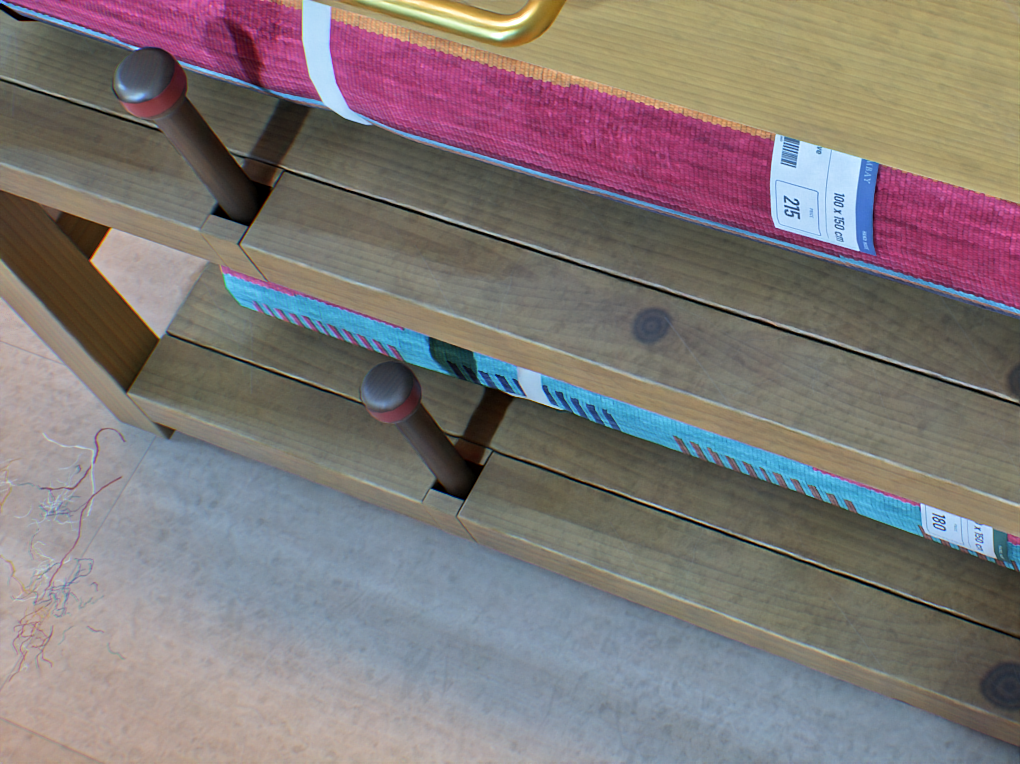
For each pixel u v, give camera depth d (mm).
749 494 1778
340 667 1870
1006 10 958
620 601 1843
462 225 1522
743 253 1466
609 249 1489
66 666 1923
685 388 1434
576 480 1819
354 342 1854
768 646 1751
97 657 1921
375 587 1894
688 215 1434
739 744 1771
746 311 1448
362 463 1862
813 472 1688
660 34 1092
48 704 1911
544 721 1813
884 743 1747
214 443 1944
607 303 1472
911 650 1696
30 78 1653
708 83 1110
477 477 1845
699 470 1796
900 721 1752
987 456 1372
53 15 1603
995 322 1408
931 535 1673
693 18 1068
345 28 1483
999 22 967
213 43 1534
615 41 1116
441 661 1853
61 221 1851
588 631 1838
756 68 1080
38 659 1932
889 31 1008
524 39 1061
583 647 1833
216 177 1530
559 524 1801
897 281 1400
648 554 1774
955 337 1410
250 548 1935
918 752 1739
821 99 1077
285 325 1934
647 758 1782
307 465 1882
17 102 1646
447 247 1516
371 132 1569
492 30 1062
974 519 1396
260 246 1547
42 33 1668
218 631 1907
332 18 1487
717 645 1809
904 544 1733
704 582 1754
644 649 1821
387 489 1847
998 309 1370
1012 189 1069
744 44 1068
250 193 1555
